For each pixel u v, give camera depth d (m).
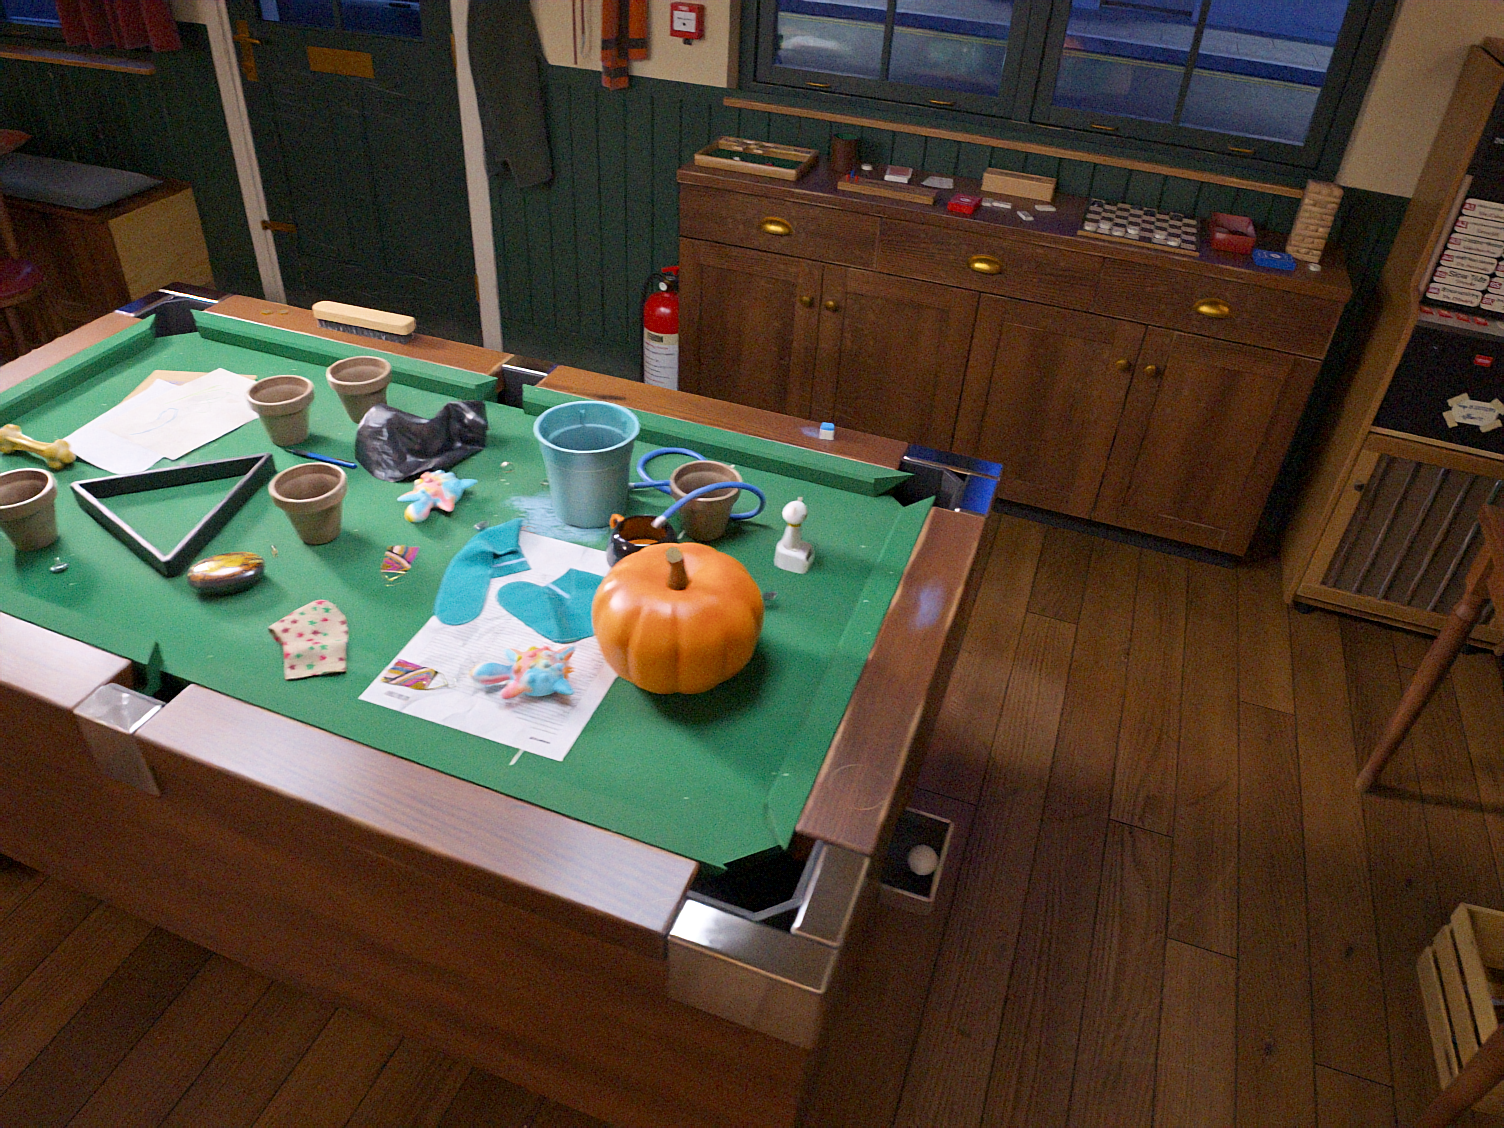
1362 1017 1.925
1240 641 2.793
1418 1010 1.939
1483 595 2.009
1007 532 3.145
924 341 2.935
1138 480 2.941
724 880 1.420
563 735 1.351
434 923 1.269
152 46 3.445
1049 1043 1.866
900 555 1.635
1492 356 2.338
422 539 1.671
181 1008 1.826
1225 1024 1.906
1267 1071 1.835
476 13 3.038
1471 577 2.024
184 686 1.407
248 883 1.401
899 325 2.934
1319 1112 1.777
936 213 2.695
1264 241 2.679
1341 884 2.170
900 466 1.868
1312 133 2.681
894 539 1.668
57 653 1.363
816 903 1.123
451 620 1.514
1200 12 2.624
